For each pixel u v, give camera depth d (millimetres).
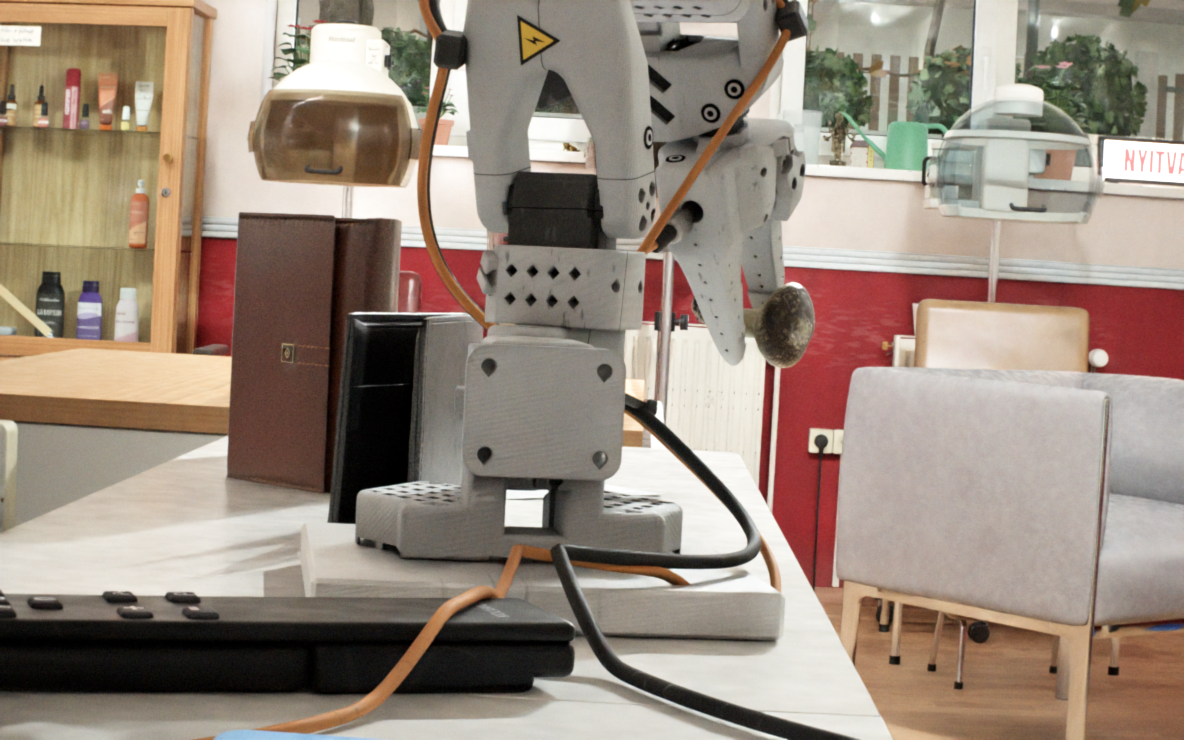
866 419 4666
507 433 751
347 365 955
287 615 604
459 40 822
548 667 617
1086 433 4193
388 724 566
